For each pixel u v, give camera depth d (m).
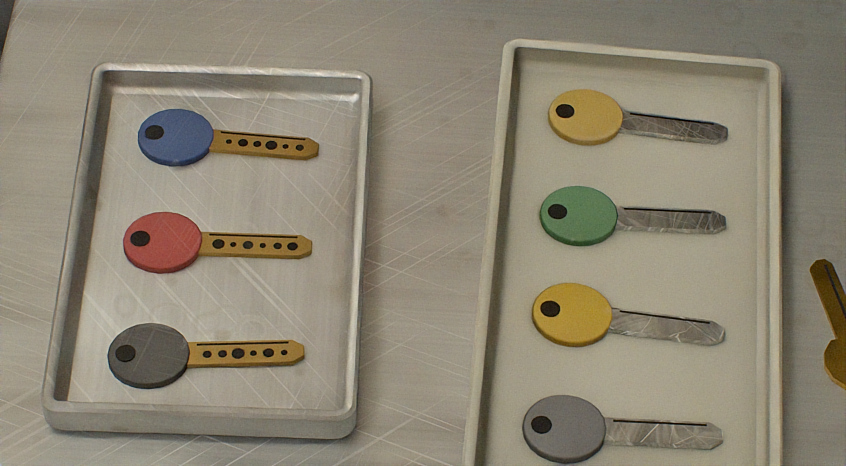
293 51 0.821
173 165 0.780
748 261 0.761
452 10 0.835
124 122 0.792
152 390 0.722
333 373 0.728
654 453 0.712
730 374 0.732
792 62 0.824
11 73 0.810
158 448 0.713
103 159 0.781
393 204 0.777
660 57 0.805
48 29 0.824
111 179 0.776
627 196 0.777
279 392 0.723
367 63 0.818
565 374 0.730
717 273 0.757
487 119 0.803
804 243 0.772
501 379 0.728
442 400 0.728
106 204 0.769
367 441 0.717
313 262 0.756
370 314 0.748
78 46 0.819
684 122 0.796
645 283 0.754
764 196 0.777
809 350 0.744
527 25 0.832
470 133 0.798
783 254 0.768
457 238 0.769
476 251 0.766
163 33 0.824
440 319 0.748
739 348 0.739
